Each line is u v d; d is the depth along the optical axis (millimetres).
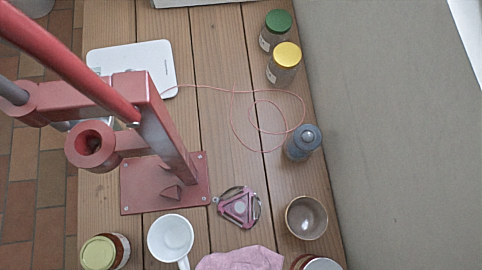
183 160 479
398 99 443
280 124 789
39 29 150
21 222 1537
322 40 707
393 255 500
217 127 783
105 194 727
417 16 383
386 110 477
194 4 871
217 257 672
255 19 880
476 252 336
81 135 397
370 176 552
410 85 412
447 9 335
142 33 857
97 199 723
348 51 584
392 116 463
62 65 169
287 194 738
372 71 506
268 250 693
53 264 1485
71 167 1625
